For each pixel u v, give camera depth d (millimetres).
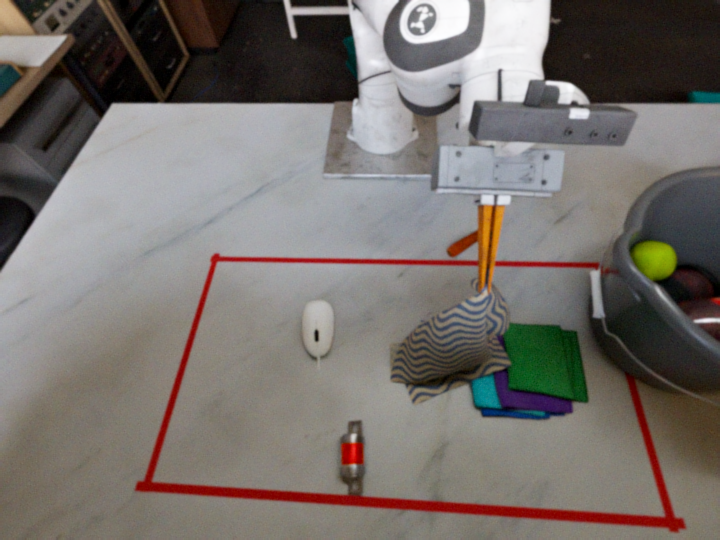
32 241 814
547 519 516
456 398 605
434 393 610
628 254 456
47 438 599
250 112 1020
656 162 860
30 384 647
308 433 587
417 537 512
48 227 833
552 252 744
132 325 698
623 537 503
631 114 271
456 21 353
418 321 678
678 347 455
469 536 510
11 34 1504
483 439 572
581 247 747
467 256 747
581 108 276
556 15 2815
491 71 362
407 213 812
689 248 631
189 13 2460
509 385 586
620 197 810
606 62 2473
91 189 890
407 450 569
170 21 2398
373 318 685
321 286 725
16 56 1370
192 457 576
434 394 609
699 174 522
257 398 619
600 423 577
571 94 324
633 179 836
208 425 600
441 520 521
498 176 389
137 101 2127
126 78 2031
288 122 991
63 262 781
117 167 927
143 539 524
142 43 2150
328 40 2763
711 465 542
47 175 1459
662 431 568
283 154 927
